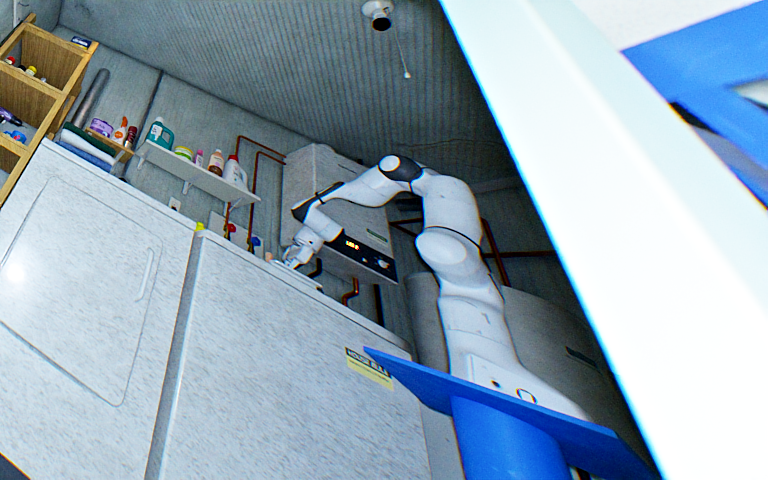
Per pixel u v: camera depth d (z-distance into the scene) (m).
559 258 1.497
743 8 0.151
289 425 0.830
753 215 0.118
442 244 0.850
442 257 0.841
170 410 0.835
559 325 1.216
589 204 0.137
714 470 0.092
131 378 0.865
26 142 2.042
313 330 0.962
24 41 2.031
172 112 2.291
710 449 0.094
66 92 1.608
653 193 0.124
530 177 0.158
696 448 0.096
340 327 0.973
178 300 0.986
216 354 0.906
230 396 0.854
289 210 1.848
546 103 0.166
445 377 0.689
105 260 1.016
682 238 0.114
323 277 1.715
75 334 0.896
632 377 0.110
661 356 0.107
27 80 1.637
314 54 1.801
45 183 1.172
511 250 1.657
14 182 1.305
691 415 0.099
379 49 1.612
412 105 1.729
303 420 0.839
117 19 2.367
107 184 1.191
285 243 1.757
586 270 0.130
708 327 0.102
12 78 1.748
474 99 1.558
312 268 1.737
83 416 0.813
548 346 1.183
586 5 0.270
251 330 0.948
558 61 0.169
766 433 0.089
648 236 0.120
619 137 0.138
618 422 1.055
